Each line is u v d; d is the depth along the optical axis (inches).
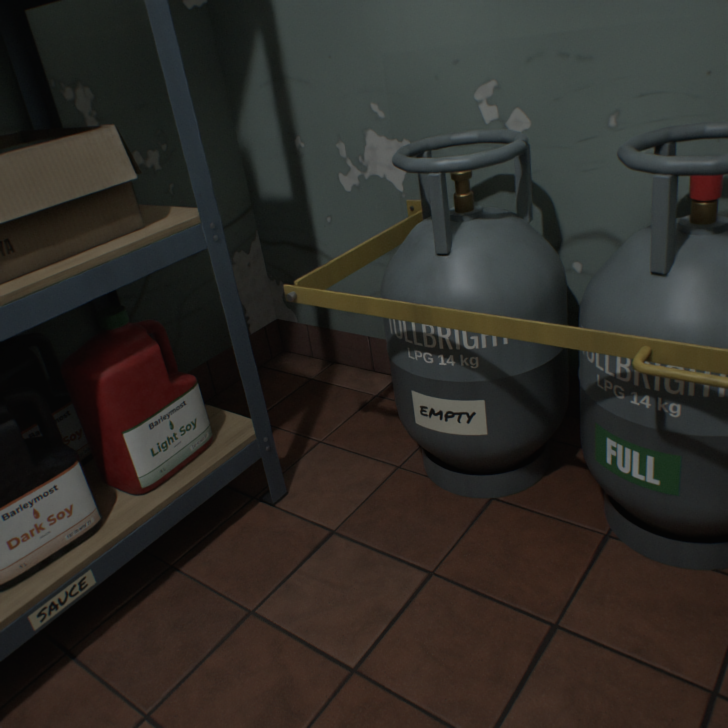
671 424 34.82
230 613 42.47
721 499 35.73
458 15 46.78
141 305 59.72
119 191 39.45
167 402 44.11
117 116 55.16
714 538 41.78
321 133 58.56
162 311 61.54
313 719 35.33
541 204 49.00
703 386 33.18
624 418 36.57
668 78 40.61
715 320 32.37
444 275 41.36
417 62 50.17
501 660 36.55
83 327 55.73
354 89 54.57
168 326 62.31
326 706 35.88
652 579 39.77
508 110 47.50
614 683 34.39
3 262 34.98
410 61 50.49
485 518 46.51
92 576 39.88
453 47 47.98
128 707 37.59
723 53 38.40
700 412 33.83
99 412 41.57
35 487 37.85
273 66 58.63
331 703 35.86
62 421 46.32
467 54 47.58
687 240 34.76
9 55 47.22
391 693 35.96
